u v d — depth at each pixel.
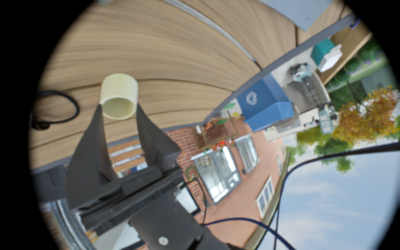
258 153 3.695
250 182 2.829
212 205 1.760
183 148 1.610
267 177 3.797
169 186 0.061
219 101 0.229
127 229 1.203
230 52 0.080
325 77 0.713
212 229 1.528
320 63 0.447
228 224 1.821
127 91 0.051
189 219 0.061
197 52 0.069
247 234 2.088
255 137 3.901
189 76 0.105
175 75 0.091
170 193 0.070
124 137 0.153
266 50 0.079
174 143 0.075
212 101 0.215
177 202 0.069
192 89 0.139
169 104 0.150
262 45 0.070
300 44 0.055
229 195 2.134
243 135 3.269
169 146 0.069
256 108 0.807
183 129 1.855
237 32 0.050
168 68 0.075
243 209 2.299
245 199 2.466
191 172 1.717
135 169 3.752
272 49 0.076
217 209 1.754
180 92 0.133
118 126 0.108
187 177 1.553
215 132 2.422
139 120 0.066
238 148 2.883
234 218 0.079
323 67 0.445
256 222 0.060
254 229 2.363
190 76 0.106
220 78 0.135
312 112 1.538
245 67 0.118
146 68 0.058
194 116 0.263
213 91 0.171
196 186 1.690
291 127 1.834
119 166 0.308
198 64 0.088
